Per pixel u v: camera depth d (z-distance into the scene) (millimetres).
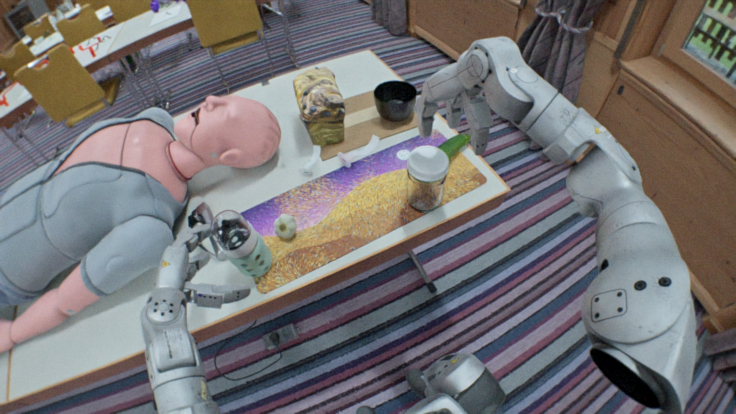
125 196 483
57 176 464
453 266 1352
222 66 2566
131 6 2101
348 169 708
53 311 451
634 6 896
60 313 464
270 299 538
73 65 1242
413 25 2575
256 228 625
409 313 1239
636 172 250
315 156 729
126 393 1019
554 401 984
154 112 691
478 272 1328
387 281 1326
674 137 1006
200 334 520
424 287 1302
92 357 457
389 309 1253
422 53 2467
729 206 848
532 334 1149
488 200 647
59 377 424
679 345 111
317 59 2478
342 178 693
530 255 1359
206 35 1644
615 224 207
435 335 1180
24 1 2986
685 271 132
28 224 432
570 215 1474
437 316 1225
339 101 657
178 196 609
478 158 718
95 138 518
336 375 1103
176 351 269
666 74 1051
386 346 1164
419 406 419
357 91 895
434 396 429
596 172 268
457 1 1924
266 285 551
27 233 434
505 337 1153
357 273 625
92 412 948
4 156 2198
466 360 500
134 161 515
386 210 638
